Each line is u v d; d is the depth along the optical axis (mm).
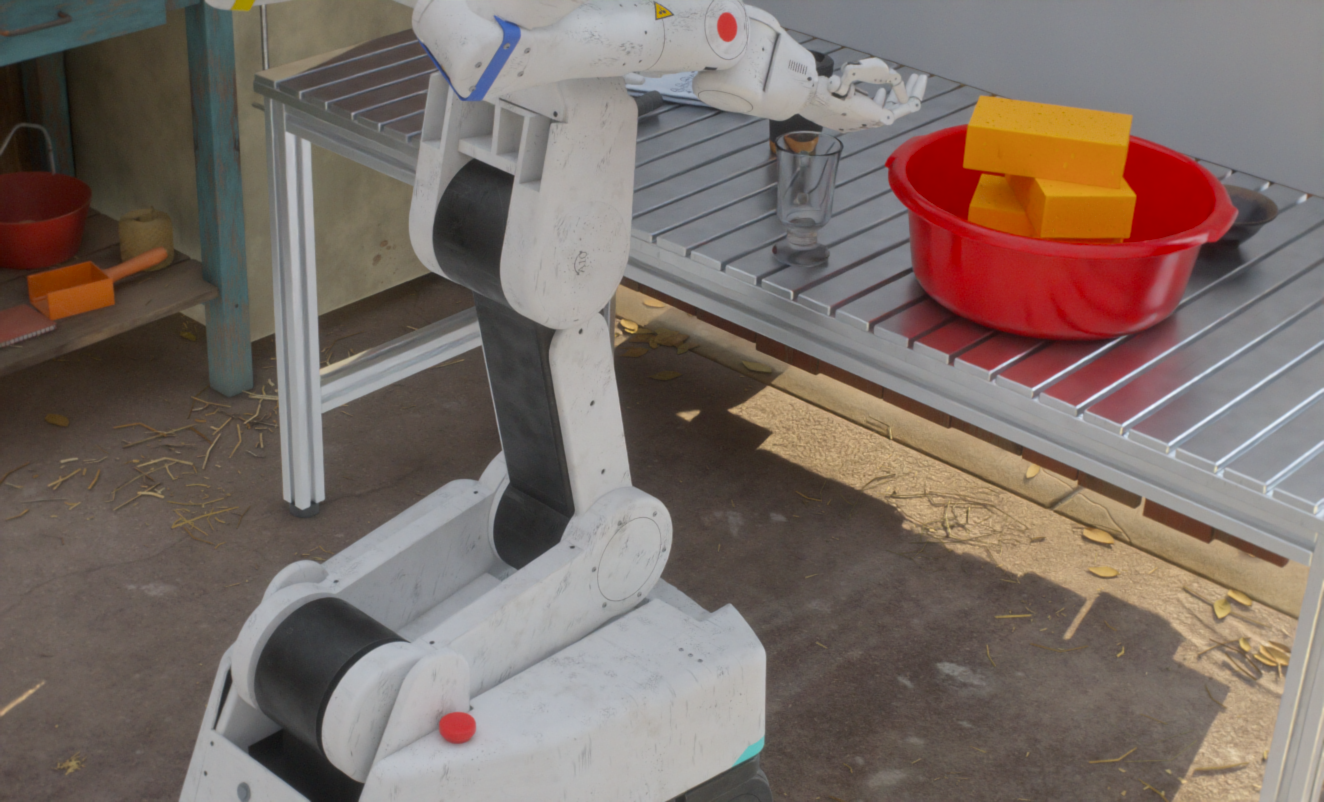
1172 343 2435
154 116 3804
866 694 3067
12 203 3815
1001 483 3610
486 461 3604
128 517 3402
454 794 2301
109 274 3598
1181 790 2903
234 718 2445
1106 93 3007
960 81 3170
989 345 2411
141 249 3682
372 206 3965
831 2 3284
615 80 2226
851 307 2483
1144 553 3433
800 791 2868
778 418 3778
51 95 3867
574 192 2225
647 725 2412
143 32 3739
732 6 2179
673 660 2465
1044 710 3050
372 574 2458
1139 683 3118
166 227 3692
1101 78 3004
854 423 3781
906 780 2898
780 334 2563
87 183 4032
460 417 3734
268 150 3141
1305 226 2749
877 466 3643
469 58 1945
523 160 2205
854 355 2507
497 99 2237
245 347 3747
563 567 2443
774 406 3816
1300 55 2790
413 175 2933
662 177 2804
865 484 3588
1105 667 3150
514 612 2405
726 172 2828
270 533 3378
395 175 2960
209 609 3186
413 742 2312
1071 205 2395
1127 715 3048
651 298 4185
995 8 3085
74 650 3081
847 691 3071
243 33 3595
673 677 2437
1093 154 2400
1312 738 2238
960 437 3744
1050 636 3215
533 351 2360
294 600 2381
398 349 3461
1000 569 3373
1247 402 2316
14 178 3809
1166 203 2582
